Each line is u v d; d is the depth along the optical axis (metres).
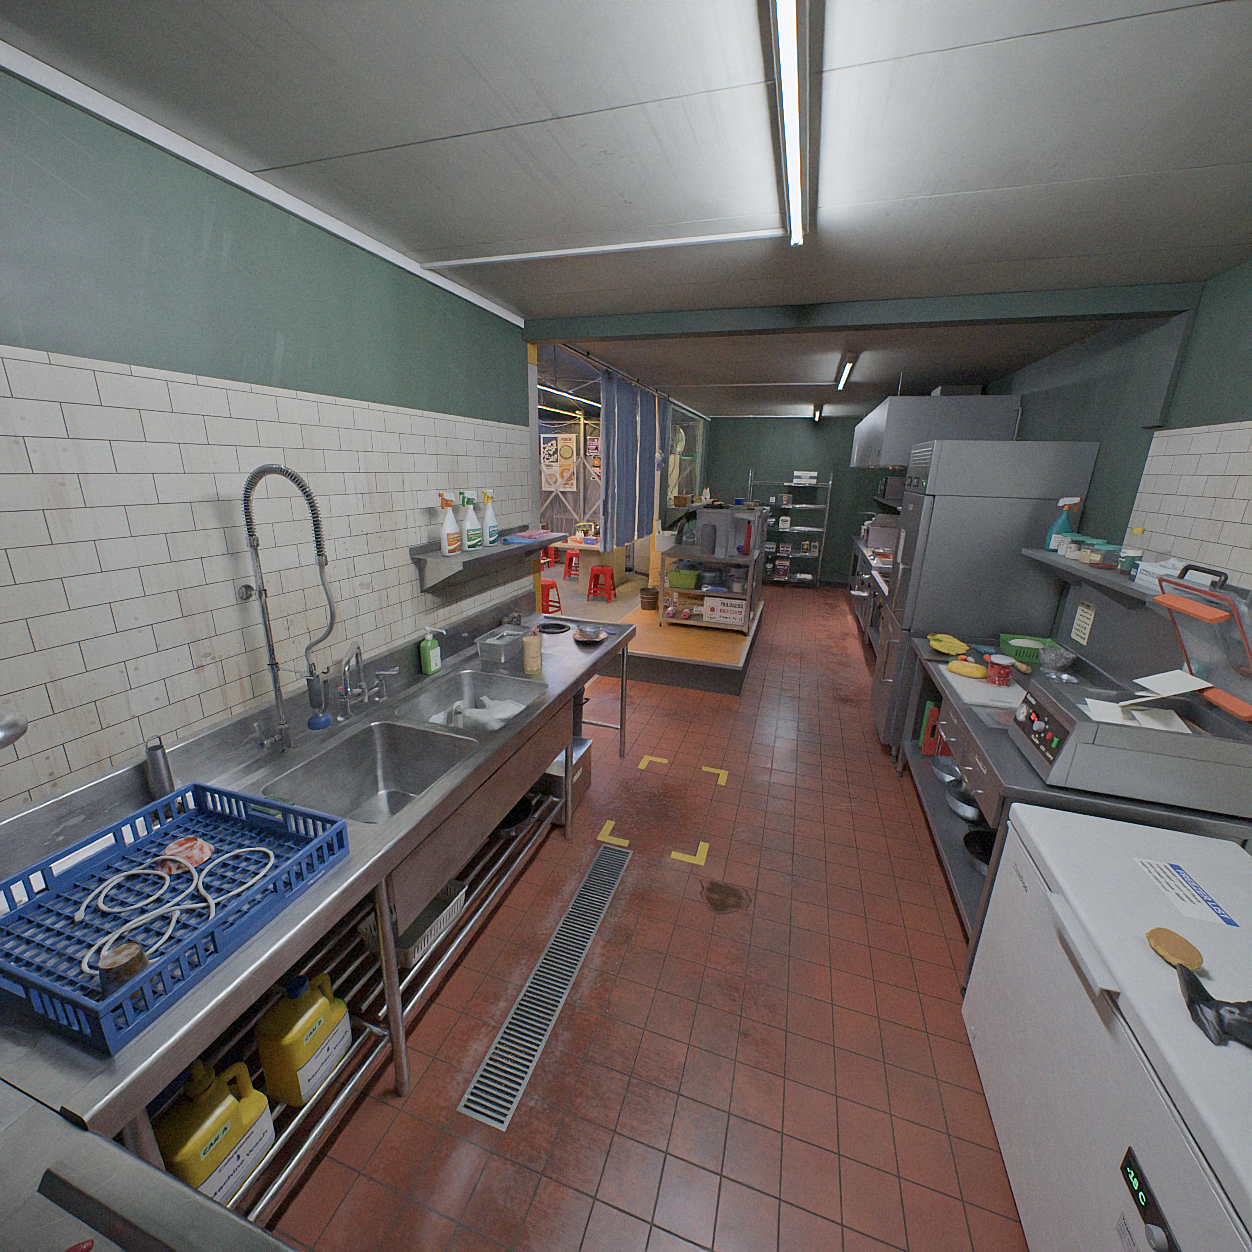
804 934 2.155
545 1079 1.622
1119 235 1.706
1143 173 1.361
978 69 1.026
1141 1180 0.936
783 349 3.454
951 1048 1.742
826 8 0.900
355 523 1.990
